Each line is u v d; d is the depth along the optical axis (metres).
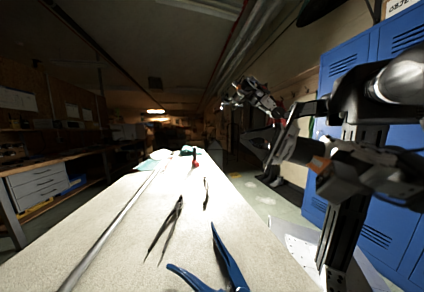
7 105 1.025
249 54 2.536
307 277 0.188
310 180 1.007
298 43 1.405
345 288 0.279
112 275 0.197
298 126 1.506
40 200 0.882
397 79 0.149
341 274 0.294
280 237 0.493
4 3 1.240
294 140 0.167
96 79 3.615
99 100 2.379
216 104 5.651
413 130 0.478
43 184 0.916
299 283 0.181
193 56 2.711
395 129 0.534
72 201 1.384
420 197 0.085
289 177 1.689
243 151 3.281
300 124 1.476
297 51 1.431
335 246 0.308
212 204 0.412
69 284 0.168
